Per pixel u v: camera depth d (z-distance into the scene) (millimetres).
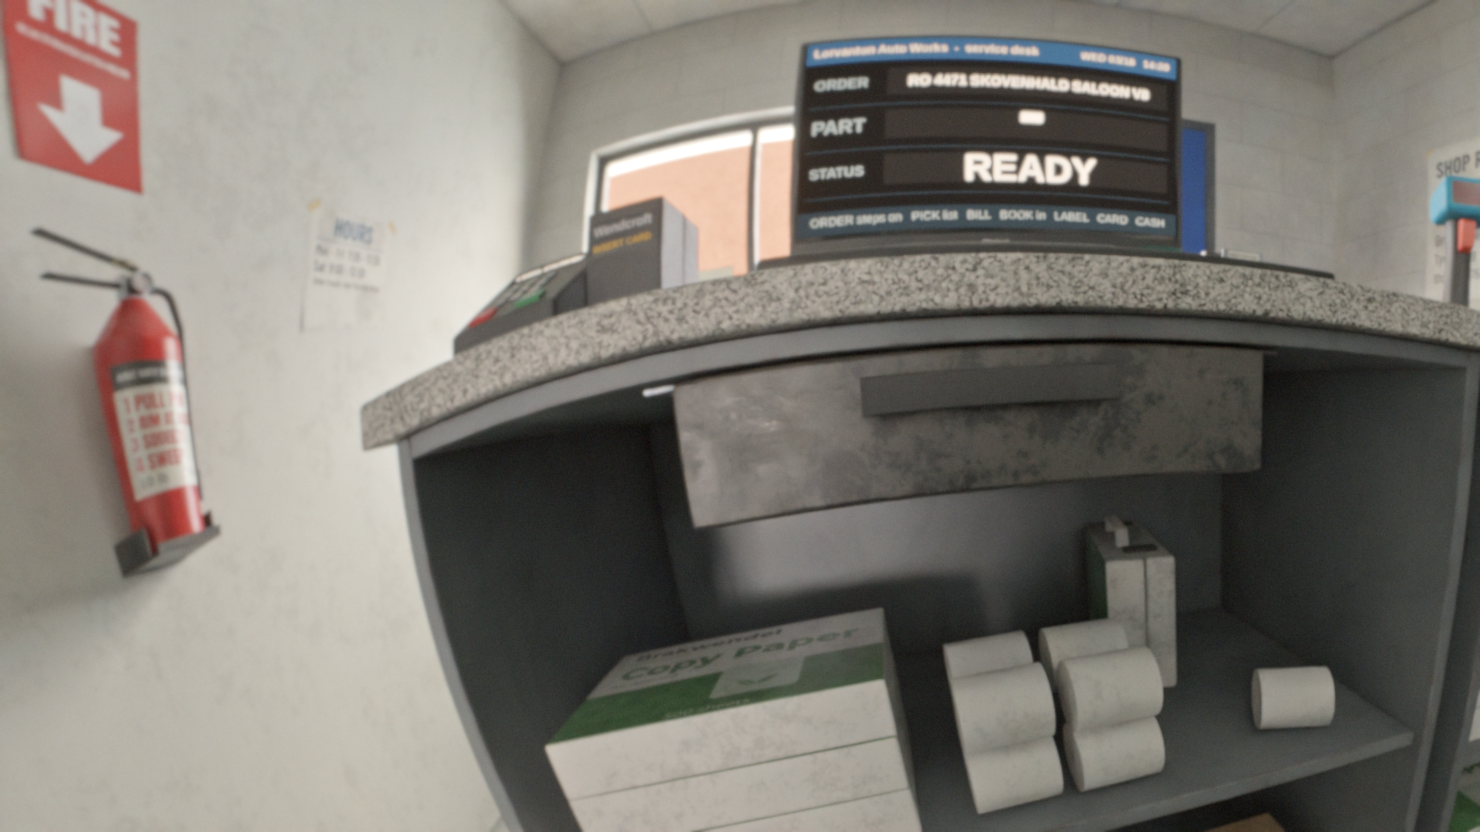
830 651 518
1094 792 594
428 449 207
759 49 1244
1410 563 660
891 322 335
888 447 359
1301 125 2169
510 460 334
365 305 424
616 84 1021
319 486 417
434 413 190
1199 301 386
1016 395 358
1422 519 630
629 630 569
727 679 460
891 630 891
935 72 522
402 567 775
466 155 582
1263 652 920
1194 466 452
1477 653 677
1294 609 897
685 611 742
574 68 866
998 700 511
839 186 542
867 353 357
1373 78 1922
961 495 865
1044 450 403
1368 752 678
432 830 808
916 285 313
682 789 410
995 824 544
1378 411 655
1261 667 870
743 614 784
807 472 343
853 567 834
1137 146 658
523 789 330
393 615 741
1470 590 670
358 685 594
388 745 688
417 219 499
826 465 346
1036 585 964
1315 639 860
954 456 379
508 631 335
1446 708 737
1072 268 346
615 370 267
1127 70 607
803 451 337
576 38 730
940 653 921
